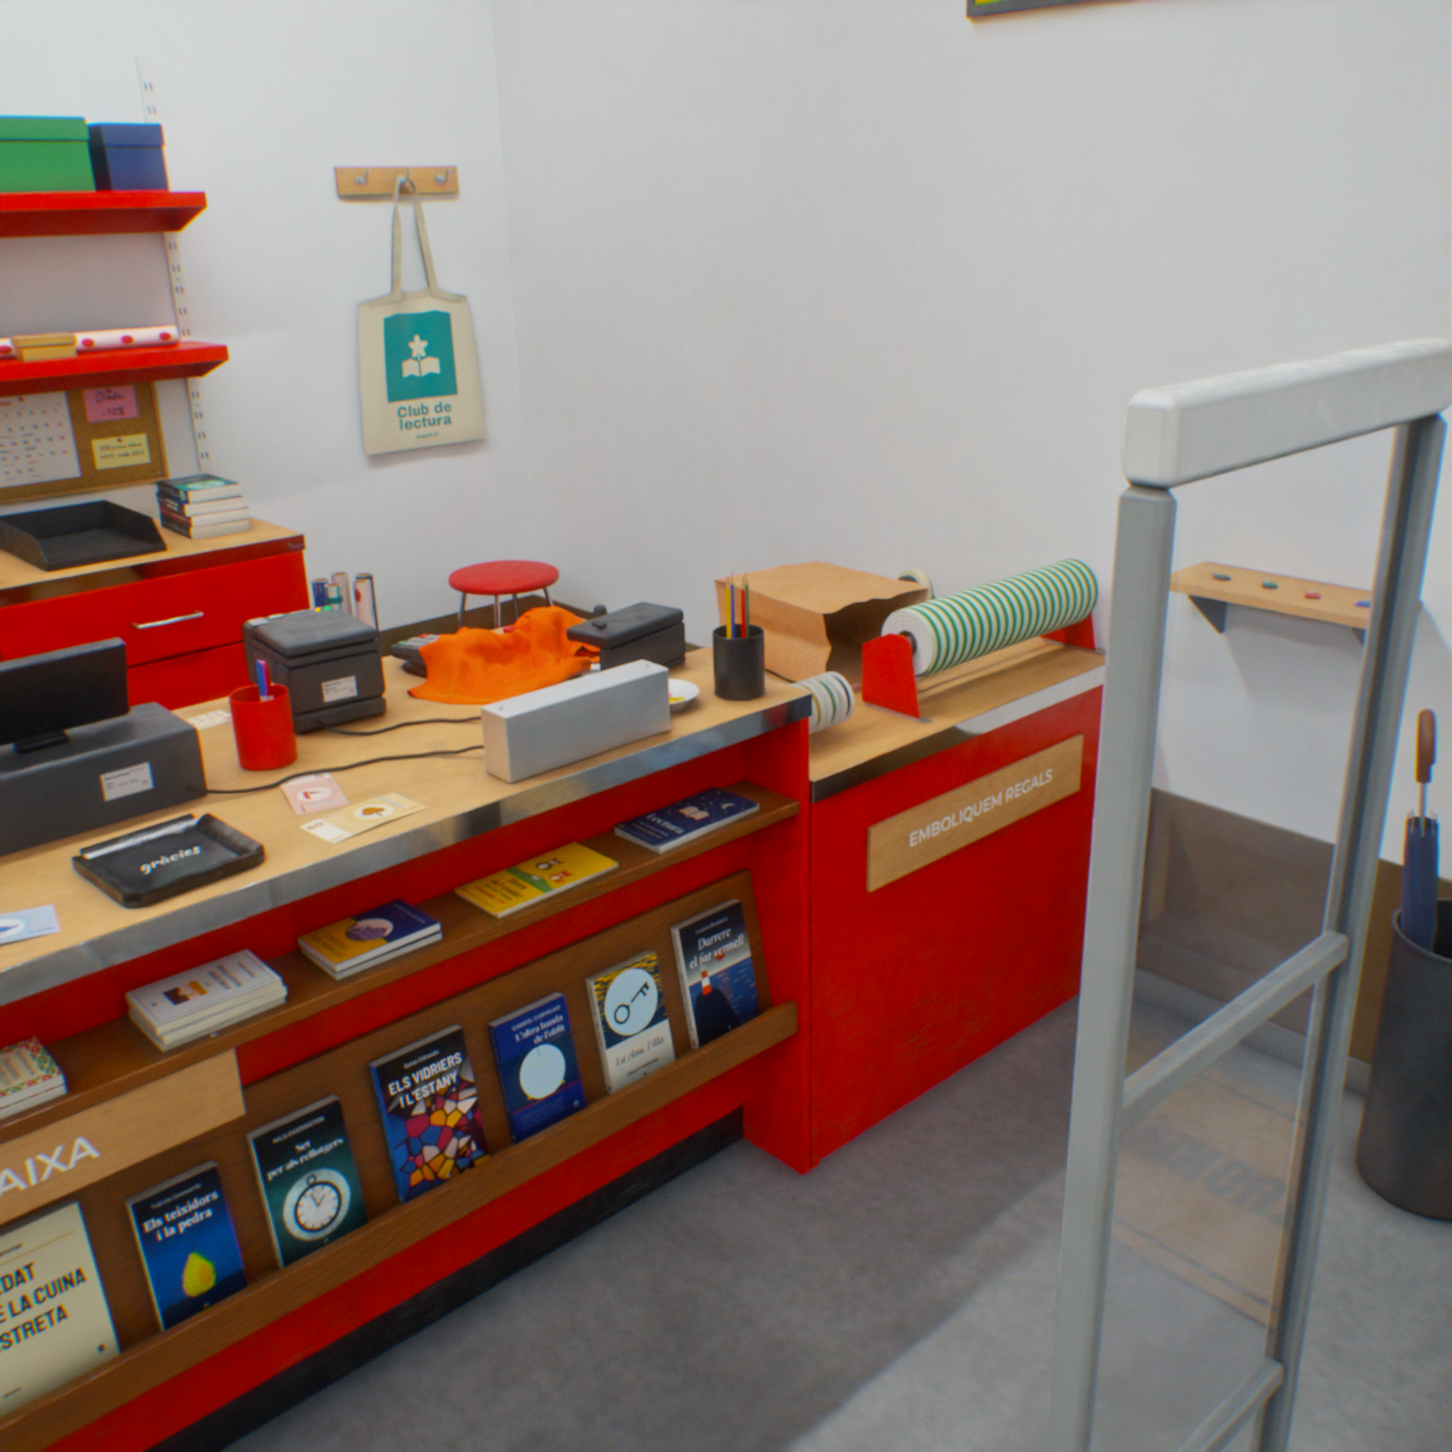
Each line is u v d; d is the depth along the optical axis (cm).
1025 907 277.4
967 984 269.9
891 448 313.1
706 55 324.4
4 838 168.0
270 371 361.9
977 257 283.4
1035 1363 206.8
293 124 350.3
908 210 293.1
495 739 185.2
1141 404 73.2
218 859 164.8
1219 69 237.8
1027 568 293.8
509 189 392.7
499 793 182.7
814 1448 193.7
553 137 372.7
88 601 300.7
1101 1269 91.6
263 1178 180.6
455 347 392.1
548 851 206.7
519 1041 205.3
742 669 212.0
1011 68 266.9
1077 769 275.8
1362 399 85.5
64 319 325.9
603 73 351.9
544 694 190.0
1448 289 220.1
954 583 309.5
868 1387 203.4
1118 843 81.2
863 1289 221.6
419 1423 199.3
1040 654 279.8
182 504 324.7
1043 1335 211.8
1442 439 95.6
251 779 189.2
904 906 249.5
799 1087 241.5
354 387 378.6
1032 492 288.0
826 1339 212.1
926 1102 266.6
